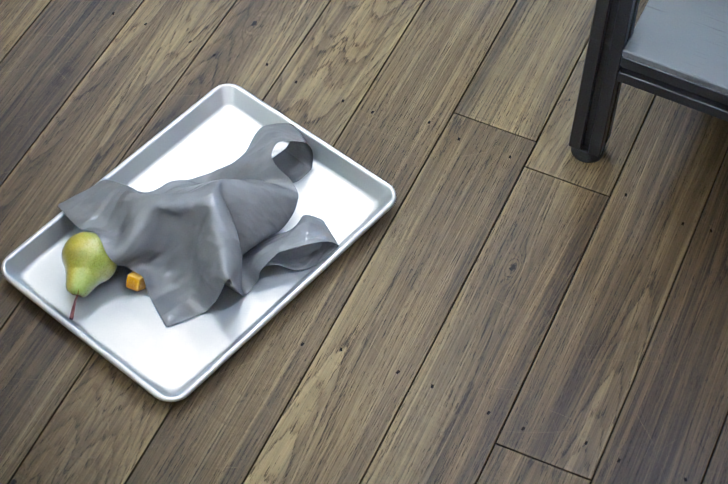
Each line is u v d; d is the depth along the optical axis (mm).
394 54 2478
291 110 2397
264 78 2436
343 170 2312
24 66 2432
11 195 2273
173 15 2512
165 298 2168
